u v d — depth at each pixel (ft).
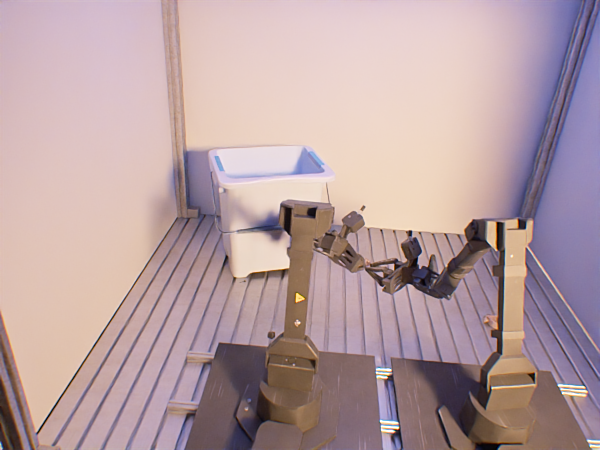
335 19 4.906
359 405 3.399
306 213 2.924
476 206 5.735
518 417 3.040
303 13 4.901
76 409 3.398
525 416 3.050
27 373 3.017
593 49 4.631
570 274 4.731
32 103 2.854
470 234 3.181
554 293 4.900
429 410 3.392
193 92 5.344
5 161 2.653
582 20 4.640
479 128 5.311
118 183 4.147
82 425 3.239
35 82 2.867
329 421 3.230
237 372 3.614
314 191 4.548
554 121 5.092
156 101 4.909
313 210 2.915
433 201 5.743
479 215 5.786
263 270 4.888
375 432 3.207
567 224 4.862
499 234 2.997
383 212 5.854
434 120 5.305
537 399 3.533
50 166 3.094
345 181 5.703
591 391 3.747
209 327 4.174
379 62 5.067
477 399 3.153
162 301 4.457
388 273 4.167
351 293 4.720
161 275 4.823
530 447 2.958
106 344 3.926
